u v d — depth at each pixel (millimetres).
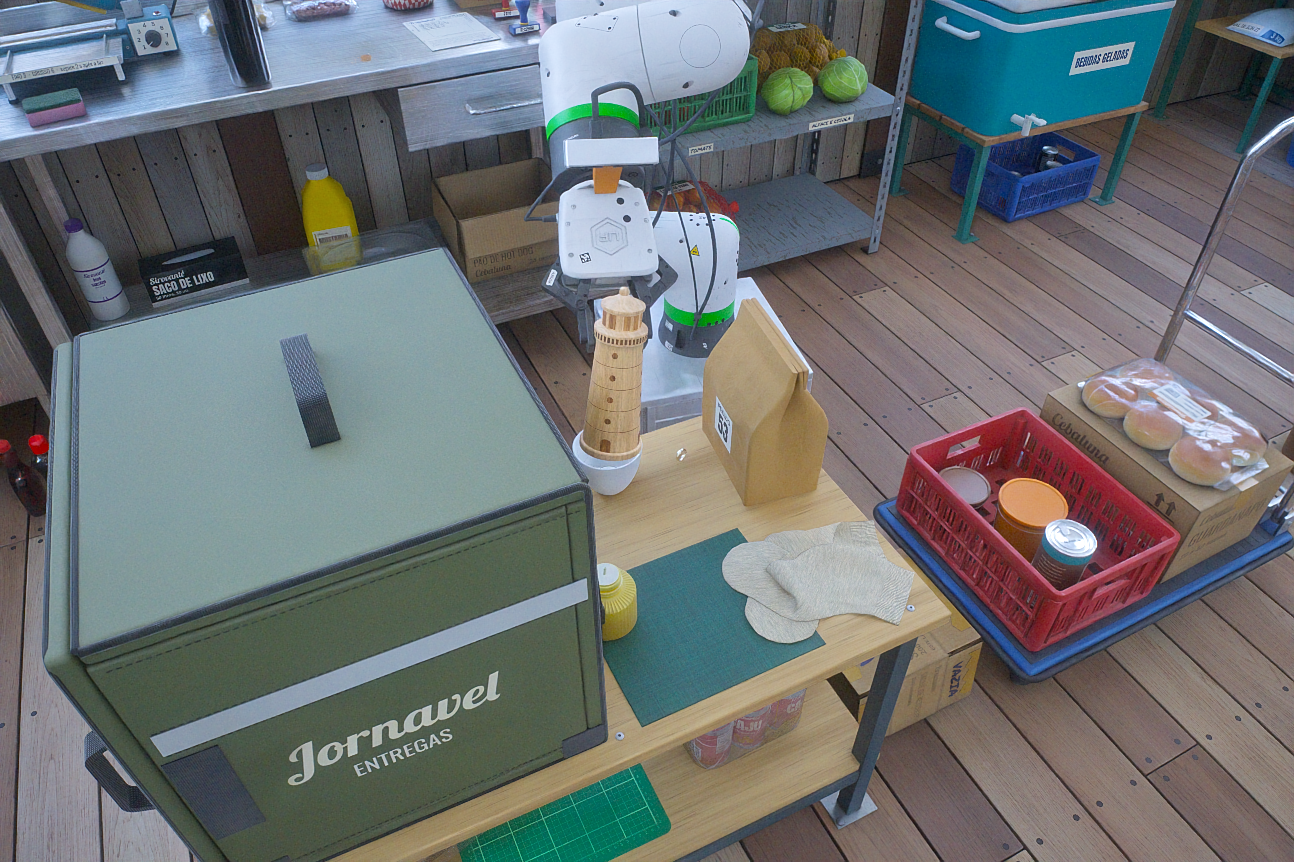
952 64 2743
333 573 680
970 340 2537
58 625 640
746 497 1283
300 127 2342
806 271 2814
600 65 942
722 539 1251
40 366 1987
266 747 770
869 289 2736
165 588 662
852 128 3157
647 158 867
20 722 1641
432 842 936
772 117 2481
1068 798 1528
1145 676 1709
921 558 1745
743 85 2443
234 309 941
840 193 3209
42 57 1669
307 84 1680
